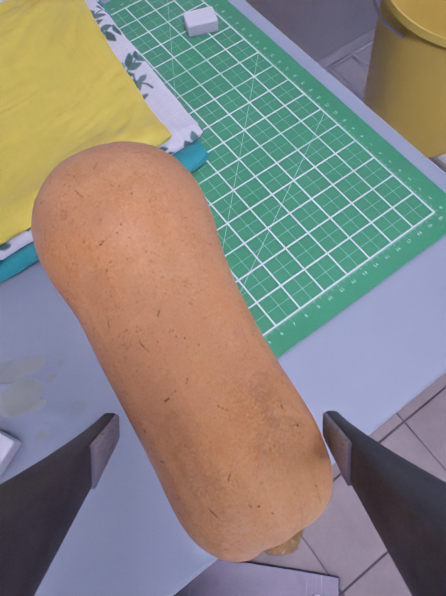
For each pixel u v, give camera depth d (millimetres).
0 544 67
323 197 401
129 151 130
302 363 347
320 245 383
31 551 75
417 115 751
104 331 125
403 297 365
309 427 121
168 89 423
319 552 1089
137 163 127
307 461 115
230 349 119
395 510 82
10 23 476
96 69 429
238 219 396
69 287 130
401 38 661
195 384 115
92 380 349
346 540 1096
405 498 80
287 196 403
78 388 347
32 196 361
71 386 348
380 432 1189
